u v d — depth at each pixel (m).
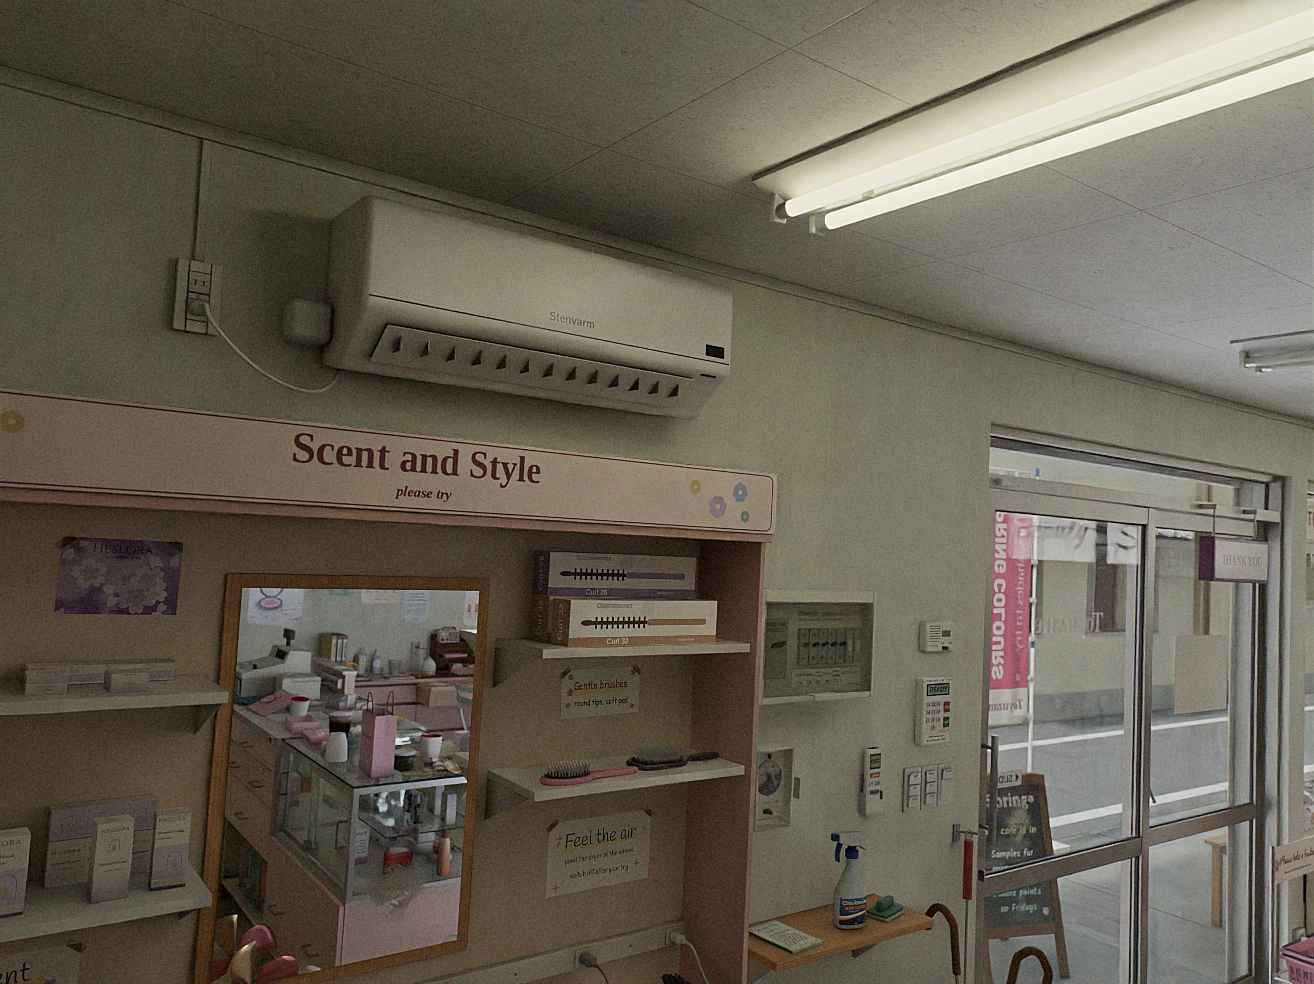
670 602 2.022
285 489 1.502
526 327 1.799
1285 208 1.821
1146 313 2.612
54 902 1.425
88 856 1.510
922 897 2.763
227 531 1.677
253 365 1.621
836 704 2.571
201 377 1.673
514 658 1.903
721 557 2.218
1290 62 1.202
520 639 1.968
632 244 2.187
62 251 1.557
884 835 2.673
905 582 2.739
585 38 1.325
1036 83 1.347
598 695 2.114
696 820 2.222
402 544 1.859
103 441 1.360
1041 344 3.042
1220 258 2.126
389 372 1.755
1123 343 2.975
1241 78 1.246
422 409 1.905
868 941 2.339
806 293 2.506
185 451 1.420
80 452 1.344
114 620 1.577
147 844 1.558
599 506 1.837
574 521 1.805
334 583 1.771
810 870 2.507
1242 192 1.753
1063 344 3.027
